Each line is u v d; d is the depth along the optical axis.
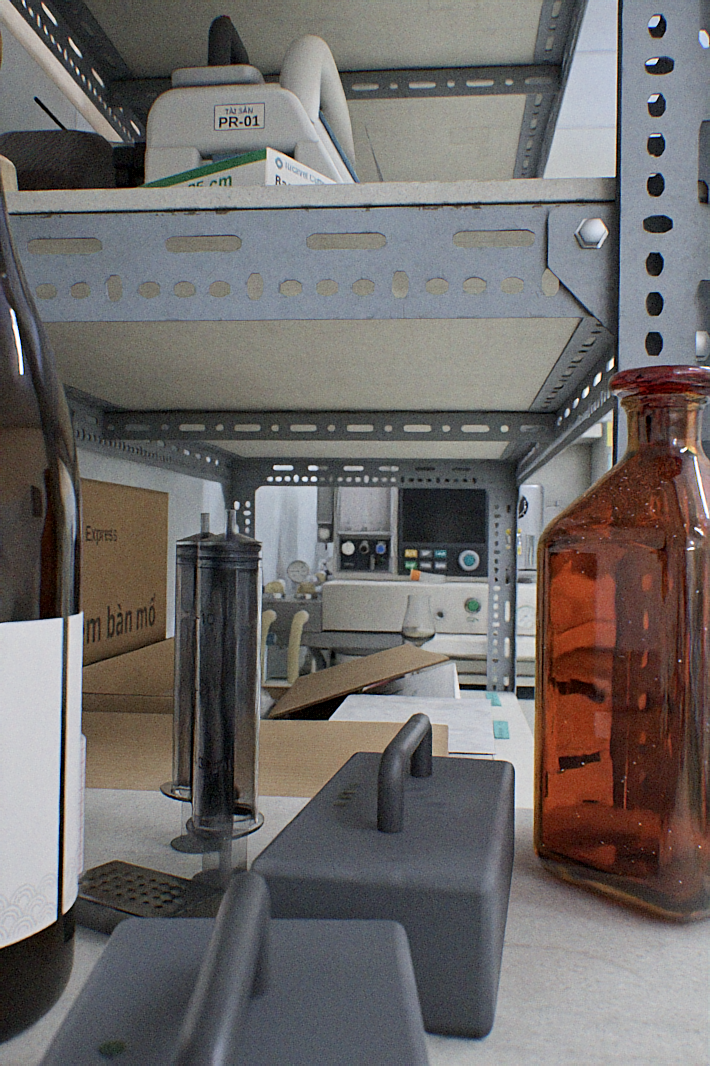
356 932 0.205
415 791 0.322
